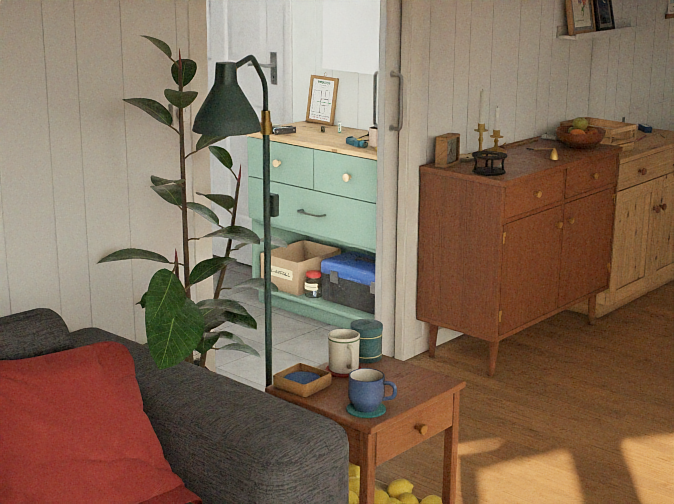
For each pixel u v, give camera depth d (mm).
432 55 4209
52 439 2391
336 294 4807
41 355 2639
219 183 5640
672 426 3873
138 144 3241
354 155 4461
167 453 2594
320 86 5025
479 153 4139
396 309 4393
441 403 2811
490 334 4196
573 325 4835
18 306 3037
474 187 4106
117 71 3135
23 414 2384
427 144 4292
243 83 5375
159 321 2600
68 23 2984
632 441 3760
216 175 5643
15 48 2879
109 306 3275
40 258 3061
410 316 4409
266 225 2912
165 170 3336
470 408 4008
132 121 3209
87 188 3135
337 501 2534
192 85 3340
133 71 3177
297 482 2415
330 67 4819
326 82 5000
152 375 2760
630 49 5373
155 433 2610
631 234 4918
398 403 2719
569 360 4450
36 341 2648
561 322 4870
